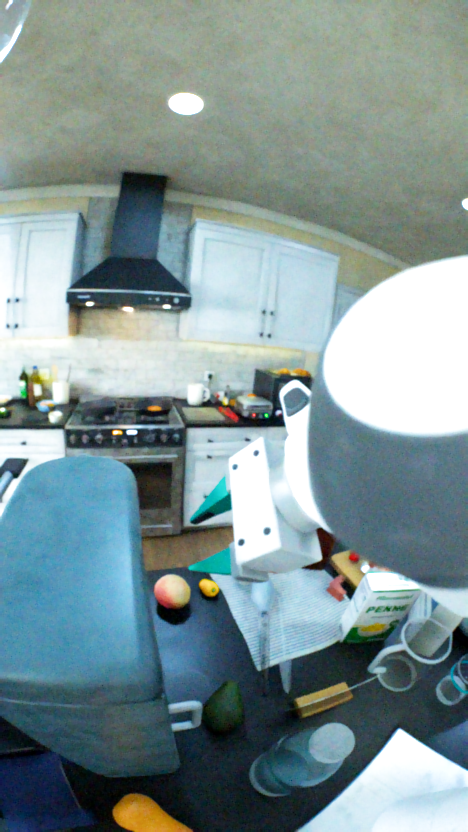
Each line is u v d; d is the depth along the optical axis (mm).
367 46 343
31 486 236
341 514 63
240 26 356
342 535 65
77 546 180
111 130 976
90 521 209
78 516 211
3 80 381
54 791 130
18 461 283
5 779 112
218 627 552
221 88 708
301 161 1257
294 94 701
